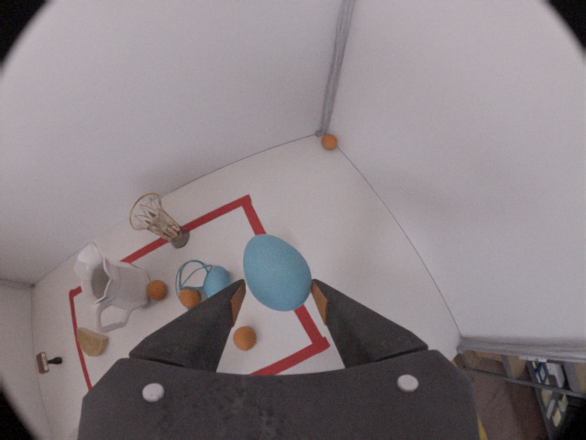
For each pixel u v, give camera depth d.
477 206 0.246
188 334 0.065
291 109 0.465
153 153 0.353
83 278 0.230
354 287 0.411
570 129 0.068
